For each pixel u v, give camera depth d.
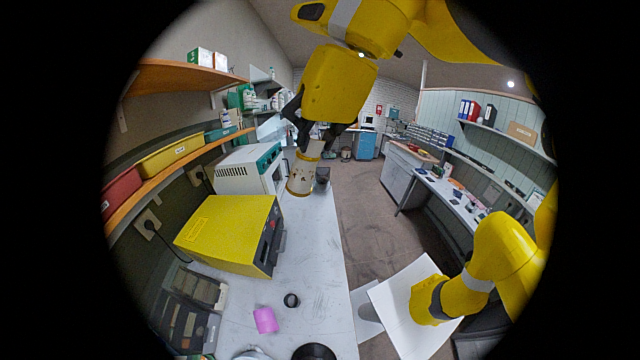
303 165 0.240
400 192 1.635
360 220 1.530
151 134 0.134
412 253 1.094
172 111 0.199
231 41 0.319
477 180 0.730
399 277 0.336
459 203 0.671
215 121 0.487
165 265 0.162
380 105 2.757
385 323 0.213
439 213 1.280
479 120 0.532
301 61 1.743
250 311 0.230
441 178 1.016
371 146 2.894
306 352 0.146
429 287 0.225
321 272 0.381
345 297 0.307
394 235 1.320
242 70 0.574
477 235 0.128
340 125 0.191
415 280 0.314
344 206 1.744
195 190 0.398
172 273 0.180
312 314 0.258
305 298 0.300
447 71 0.952
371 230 1.396
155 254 0.134
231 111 0.463
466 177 0.871
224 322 0.168
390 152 1.849
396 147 1.666
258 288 0.302
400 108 2.827
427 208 1.475
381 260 1.069
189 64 0.106
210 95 0.380
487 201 0.609
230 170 0.429
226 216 0.355
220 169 0.418
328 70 0.094
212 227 0.304
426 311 0.177
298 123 0.157
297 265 0.397
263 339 0.165
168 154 0.151
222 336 0.125
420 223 1.451
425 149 1.505
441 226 1.187
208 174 0.421
